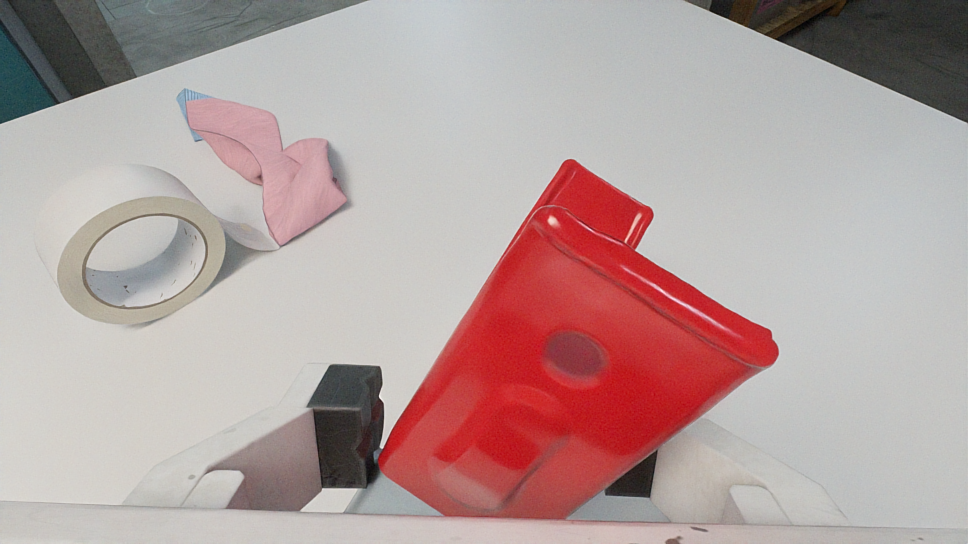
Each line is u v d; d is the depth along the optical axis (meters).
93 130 0.496
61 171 0.459
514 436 0.075
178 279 0.362
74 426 0.310
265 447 0.083
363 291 0.372
